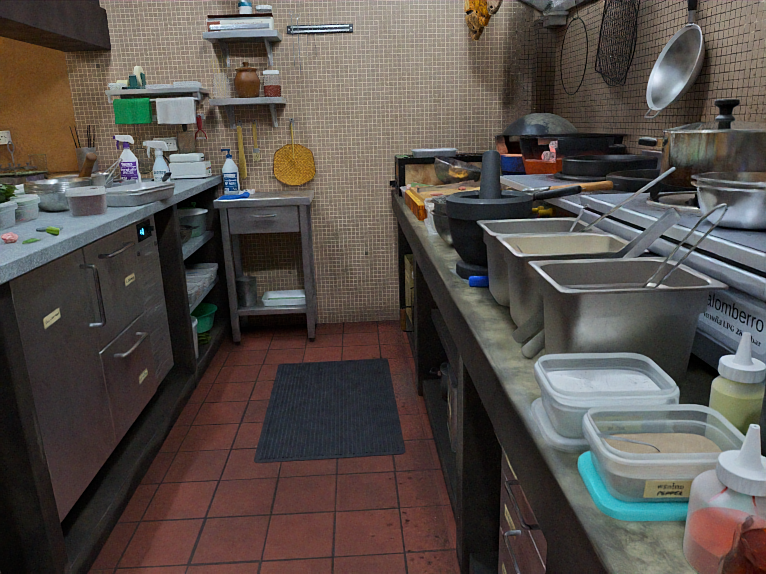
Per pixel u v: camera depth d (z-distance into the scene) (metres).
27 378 1.341
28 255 1.323
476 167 2.979
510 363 0.944
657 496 0.571
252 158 3.273
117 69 3.116
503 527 1.295
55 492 1.490
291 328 3.475
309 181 3.322
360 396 2.579
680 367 0.815
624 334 0.796
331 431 2.290
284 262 3.440
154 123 3.199
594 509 0.587
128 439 2.128
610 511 0.574
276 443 2.214
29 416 1.342
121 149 3.227
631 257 0.937
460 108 3.253
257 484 1.973
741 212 0.847
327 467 2.059
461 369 1.404
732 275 0.787
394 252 3.455
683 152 1.056
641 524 0.562
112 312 1.889
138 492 1.948
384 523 1.761
